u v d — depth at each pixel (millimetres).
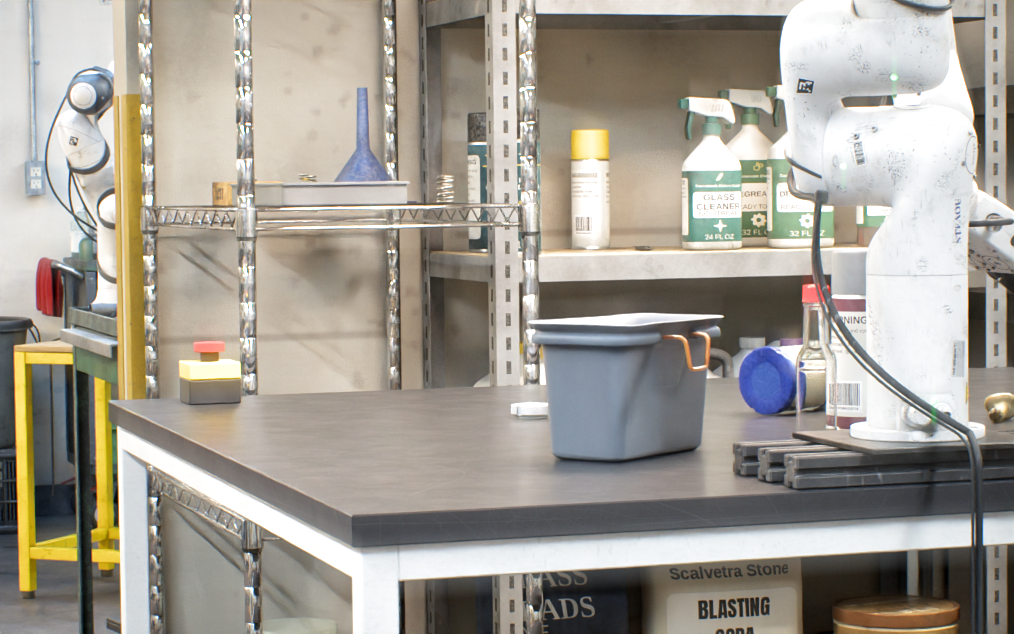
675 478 2477
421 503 2308
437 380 4499
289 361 4439
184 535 4395
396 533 2245
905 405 2426
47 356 6698
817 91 2457
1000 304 4385
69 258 8295
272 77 4408
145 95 4293
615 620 4361
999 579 4407
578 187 4444
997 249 2741
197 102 4370
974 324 4842
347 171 4235
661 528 2318
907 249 2432
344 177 4230
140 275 4351
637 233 4626
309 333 4448
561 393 2639
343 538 2263
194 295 4383
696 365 2713
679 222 4650
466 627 4559
